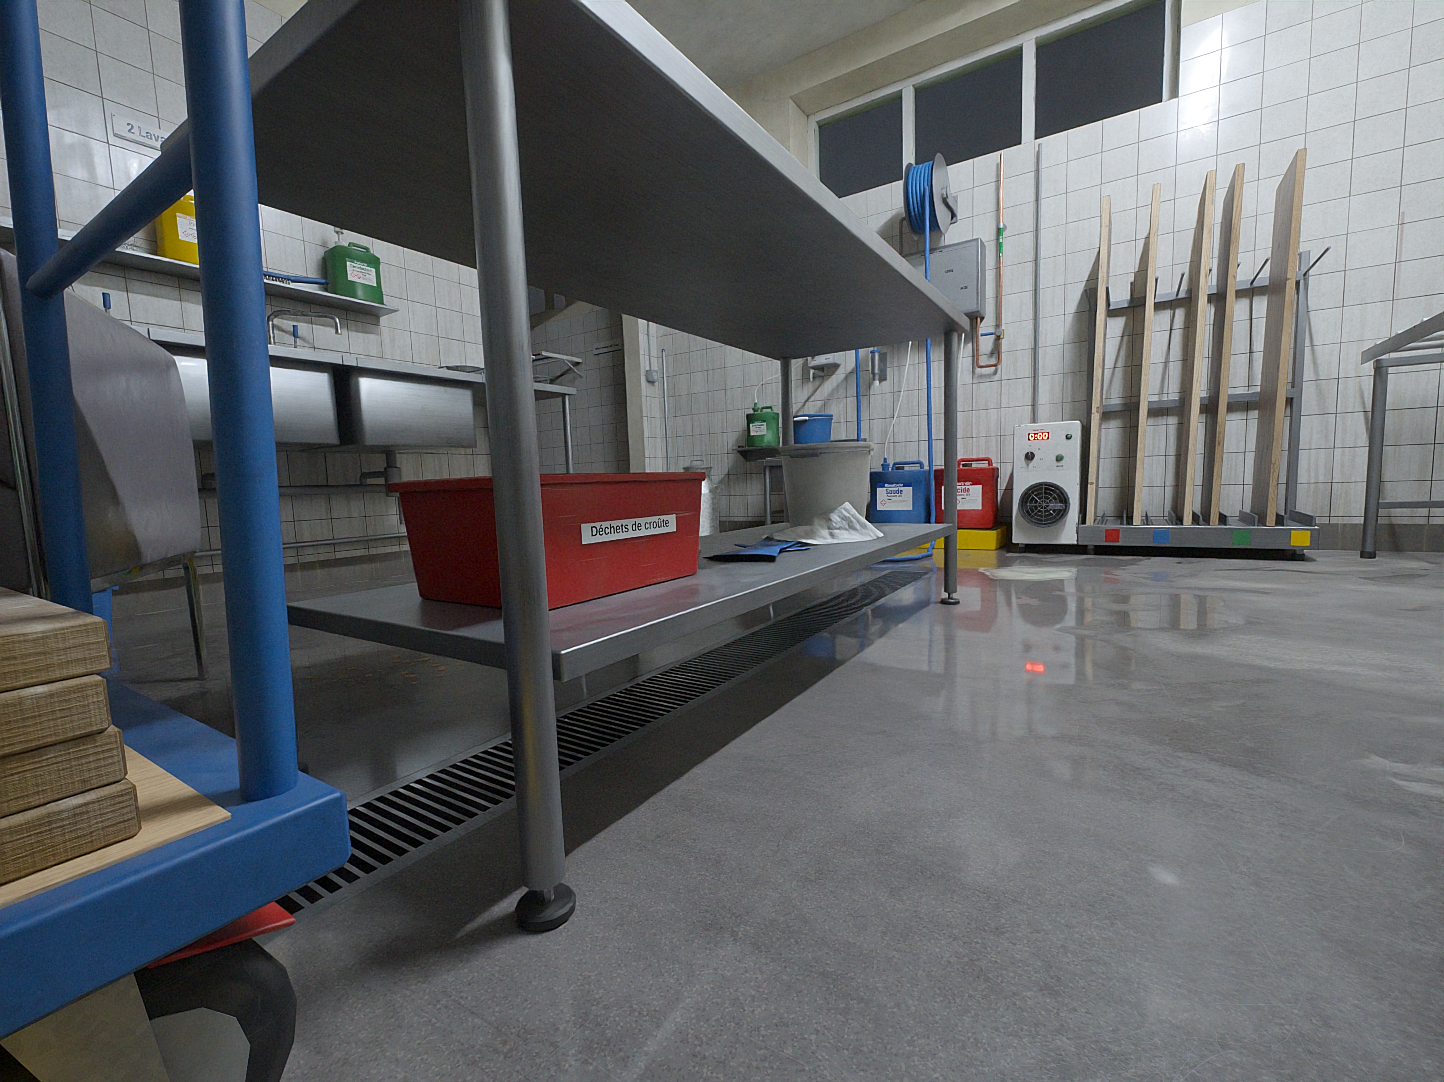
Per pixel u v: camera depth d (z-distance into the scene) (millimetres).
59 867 289
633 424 4613
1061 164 3151
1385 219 2558
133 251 2089
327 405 2203
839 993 486
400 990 504
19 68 545
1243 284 2787
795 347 1978
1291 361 2759
